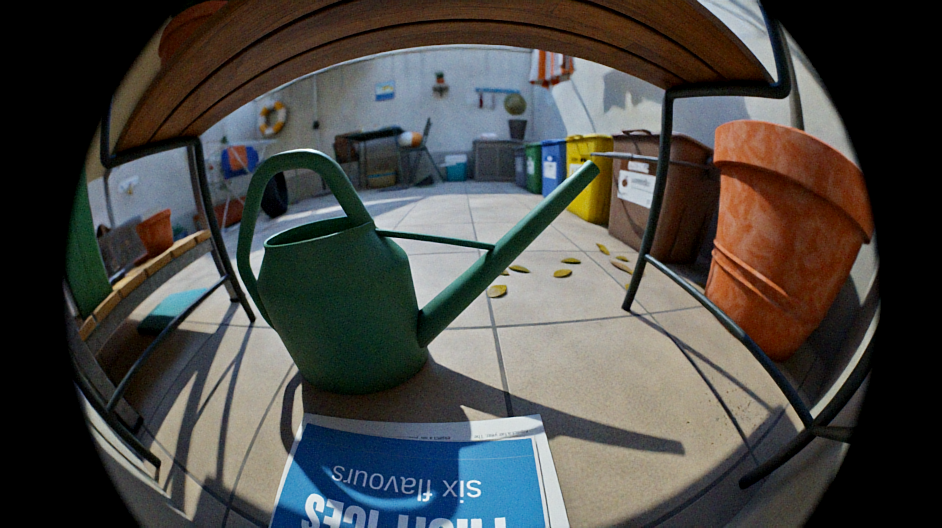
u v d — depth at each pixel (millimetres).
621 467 168
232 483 113
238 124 1794
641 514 117
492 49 2081
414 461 180
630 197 663
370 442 193
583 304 428
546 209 216
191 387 198
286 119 2279
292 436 194
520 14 118
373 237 213
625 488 147
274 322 206
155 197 798
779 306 178
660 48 104
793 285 144
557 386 272
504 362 313
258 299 241
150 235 185
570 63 821
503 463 179
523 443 196
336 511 125
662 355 294
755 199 194
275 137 2393
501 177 2655
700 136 548
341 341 212
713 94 117
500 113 2619
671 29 66
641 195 605
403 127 2654
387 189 2405
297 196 2985
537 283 501
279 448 176
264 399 229
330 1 65
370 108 2447
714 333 315
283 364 290
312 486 140
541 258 619
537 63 1027
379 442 194
